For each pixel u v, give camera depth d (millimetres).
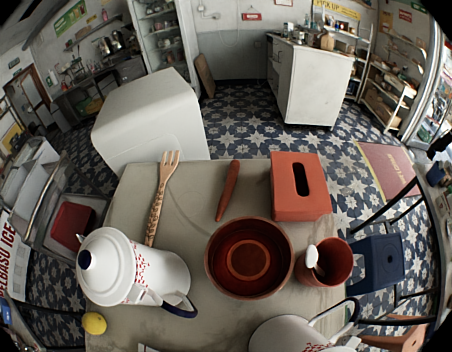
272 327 184
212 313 241
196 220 366
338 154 1379
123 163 528
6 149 1218
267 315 227
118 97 577
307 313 213
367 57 1326
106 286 121
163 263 221
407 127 1209
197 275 291
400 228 807
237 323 224
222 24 1672
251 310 238
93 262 124
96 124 453
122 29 1573
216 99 2195
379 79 1382
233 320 228
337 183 1191
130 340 192
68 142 2235
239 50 2004
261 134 1634
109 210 401
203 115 1959
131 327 214
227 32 1774
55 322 503
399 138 1425
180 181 437
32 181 362
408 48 594
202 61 1958
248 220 237
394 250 425
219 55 2093
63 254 566
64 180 469
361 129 1594
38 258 910
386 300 512
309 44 1001
